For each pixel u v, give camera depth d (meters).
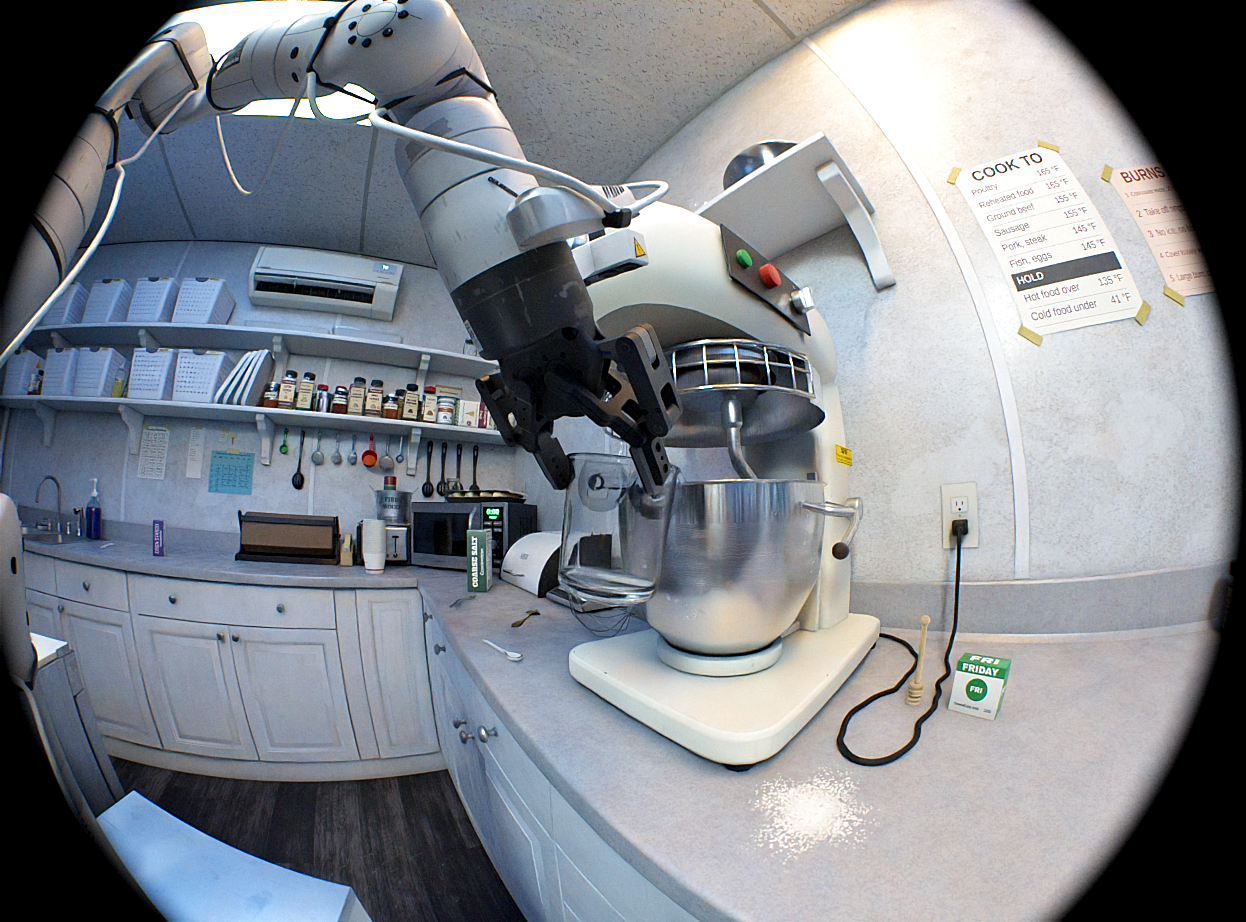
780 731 0.248
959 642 0.392
